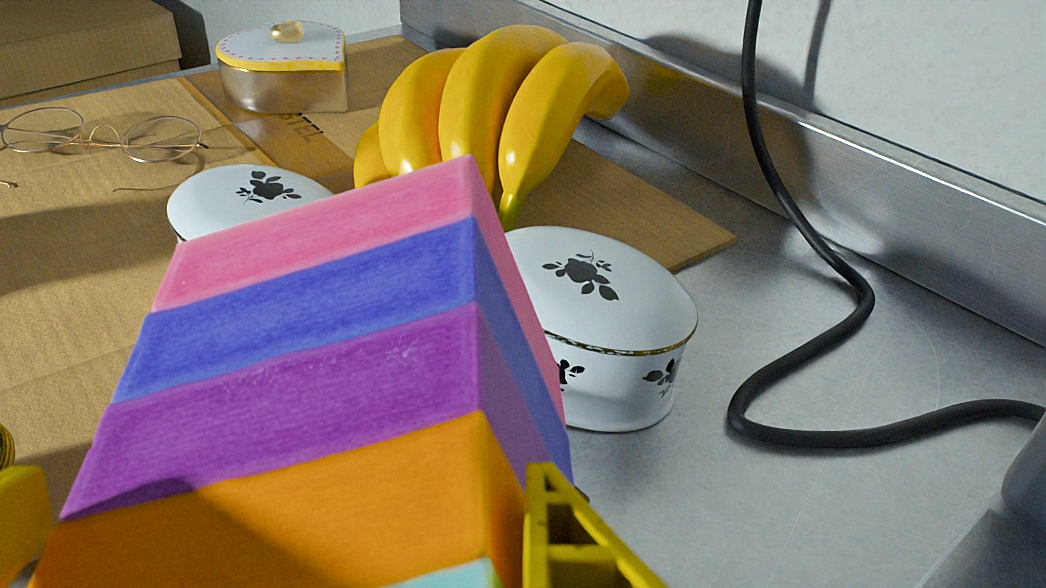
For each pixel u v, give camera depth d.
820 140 0.433
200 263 0.161
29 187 0.444
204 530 0.108
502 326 0.143
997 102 0.379
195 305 0.150
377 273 0.140
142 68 1.041
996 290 0.392
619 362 0.303
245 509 0.108
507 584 0.096
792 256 0.438
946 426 0.341
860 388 0.357
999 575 0.230
